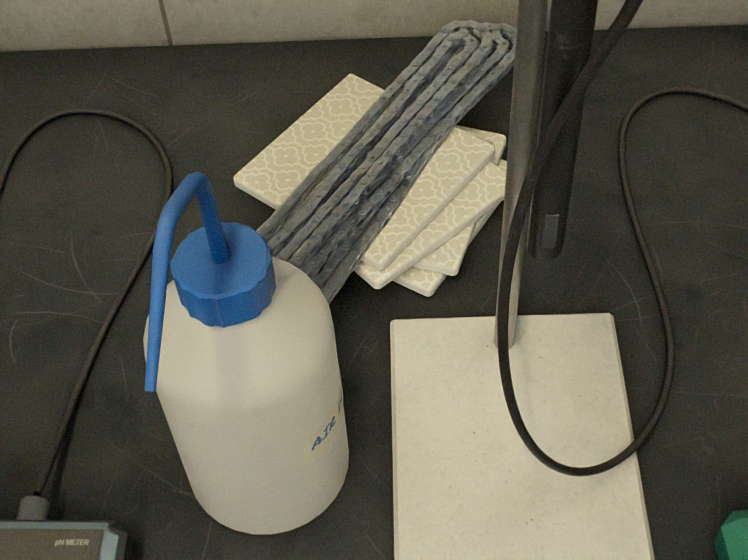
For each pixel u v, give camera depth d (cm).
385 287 58.0
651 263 57.7
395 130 58.1
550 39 30.1
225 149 64.6
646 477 50.7
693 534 48.9
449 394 52.8
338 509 50.4
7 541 46.3
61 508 51.0
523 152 43.5
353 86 62.7
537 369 53.4
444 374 53.5
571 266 58.3
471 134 60.1
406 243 56.1
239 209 61.7
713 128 64.0
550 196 34.5
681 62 67.5
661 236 59.3
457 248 57.3
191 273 39.6
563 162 33.3
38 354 56.3
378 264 55.1
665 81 66.5
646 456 51.4
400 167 57.2
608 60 67.9
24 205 62.5
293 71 68.4
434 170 58.6
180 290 40.0
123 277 59.1
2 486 51.8
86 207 62.2
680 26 69.9
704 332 55.4
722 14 69.2
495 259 58.8
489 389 52.9
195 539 49.8
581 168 62.5
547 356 53.9
